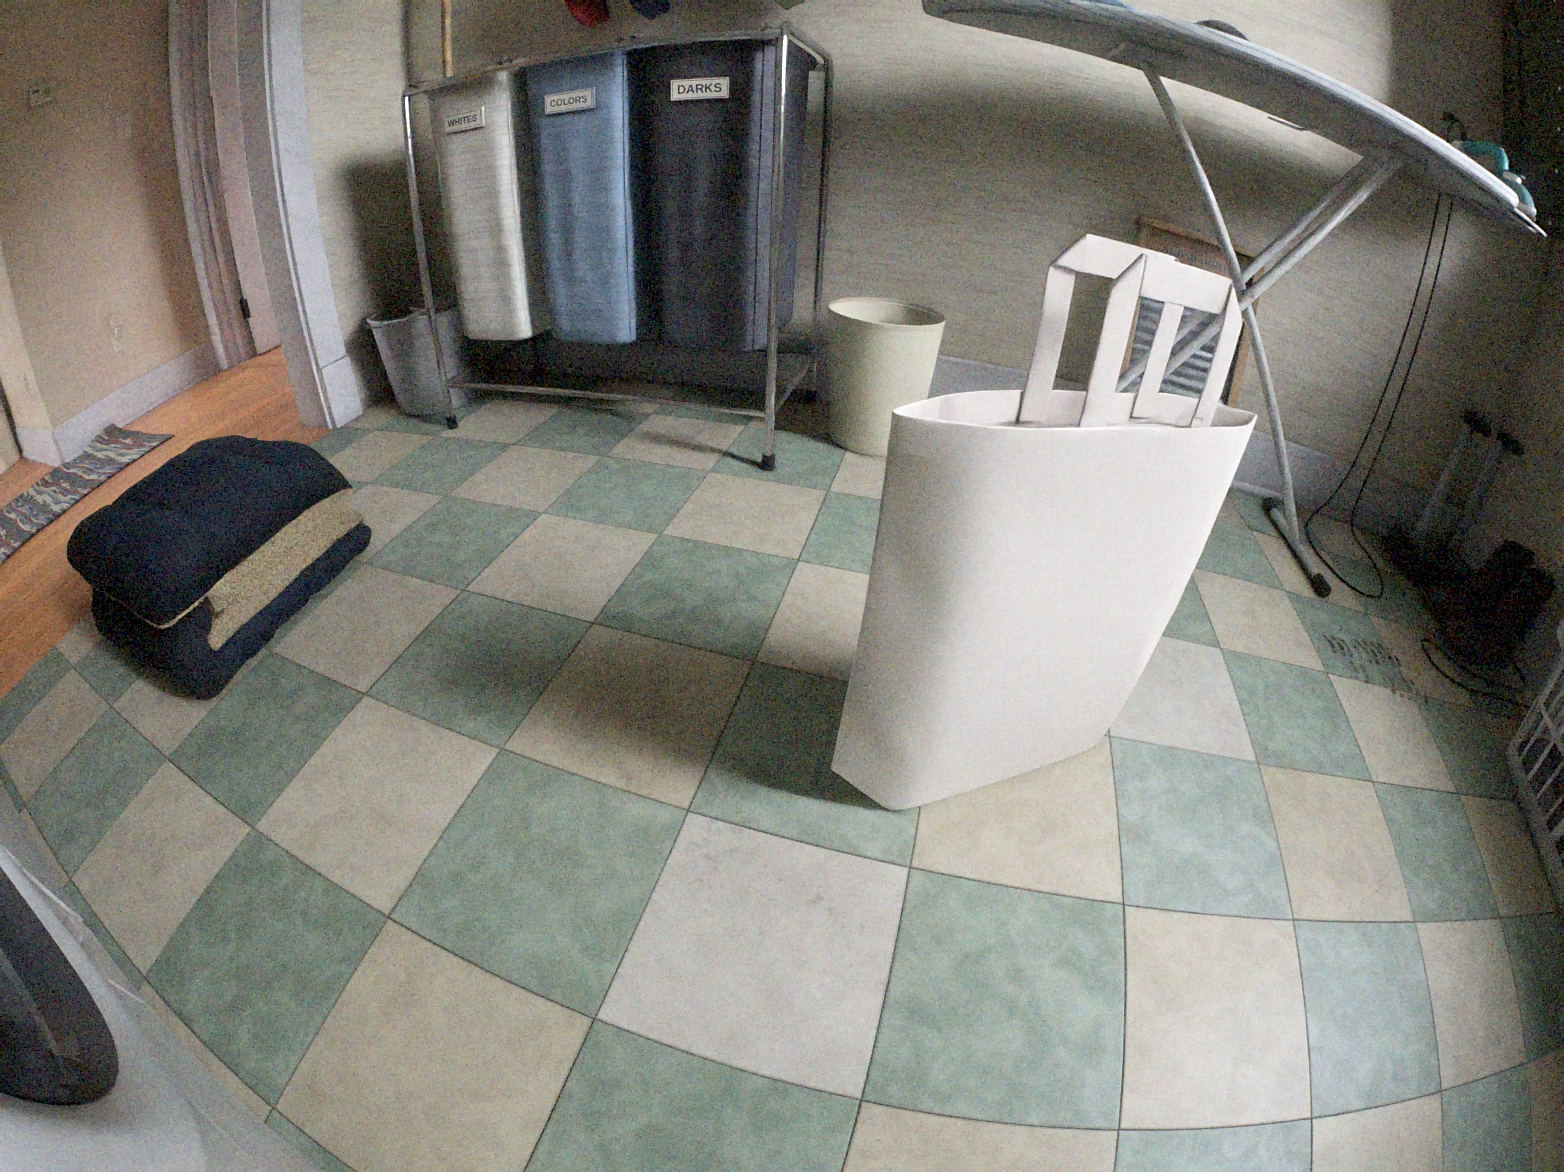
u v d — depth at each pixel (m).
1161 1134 0.337
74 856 0.444
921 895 0.545
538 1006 0.449
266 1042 0.368
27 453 1.562
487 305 1.174
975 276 1.224
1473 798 0.533
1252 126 0.805
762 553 0.975
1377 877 0.485
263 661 0.746
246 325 2.054
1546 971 0.276
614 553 0.966
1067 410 0.446
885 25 0.941
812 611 0.868
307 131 0.986
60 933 0.191
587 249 1.048
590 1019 0.445
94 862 0.449
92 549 0.589
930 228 1.191
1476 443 0.912
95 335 1.405
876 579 0.450
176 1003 0.365
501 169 0.977
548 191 0.991
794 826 0.606
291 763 0.618
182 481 0.695
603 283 1.085
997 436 0.369
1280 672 0.772
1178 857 0.555
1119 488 0.422
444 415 1.425
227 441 0.817
